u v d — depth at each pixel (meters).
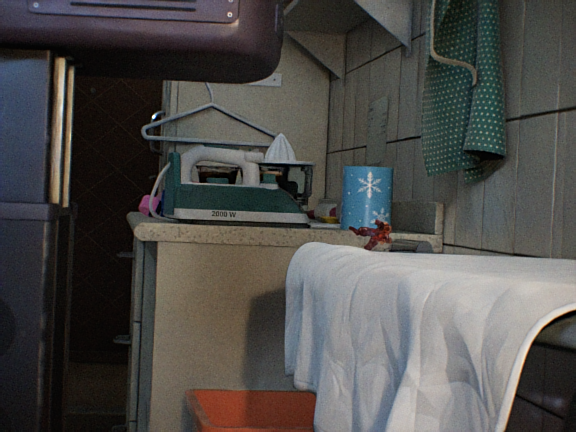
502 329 0.740
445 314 0.815
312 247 1.350
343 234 2.145
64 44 1.037
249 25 1.037
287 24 3.063
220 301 2.120
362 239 2.150
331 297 1.085
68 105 1.161
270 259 2.131
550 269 1.191
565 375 1.570
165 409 2.110
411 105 2.457
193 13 1.030
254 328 2.129
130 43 1.035
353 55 3.091
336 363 1.052
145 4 1.029
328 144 3.399
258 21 1.043
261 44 1.051
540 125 1.705
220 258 2.118
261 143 3.330
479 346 0.756
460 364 0.792
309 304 1.212
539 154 1.704
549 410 1.621
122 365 6.464
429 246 1.531
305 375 1.204
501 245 1.851
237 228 2.117
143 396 2.873
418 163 2.380
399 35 2.480
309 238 2.136
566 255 1.585
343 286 1.059
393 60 2.638
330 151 3.364
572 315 0.725
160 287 2.104
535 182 1.715
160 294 2.104
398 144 2.556
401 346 0.909
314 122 3.400
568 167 1.593
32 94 1.066
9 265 1.053
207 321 2.117
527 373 1.713
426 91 1.910
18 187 1.067
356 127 3.013
